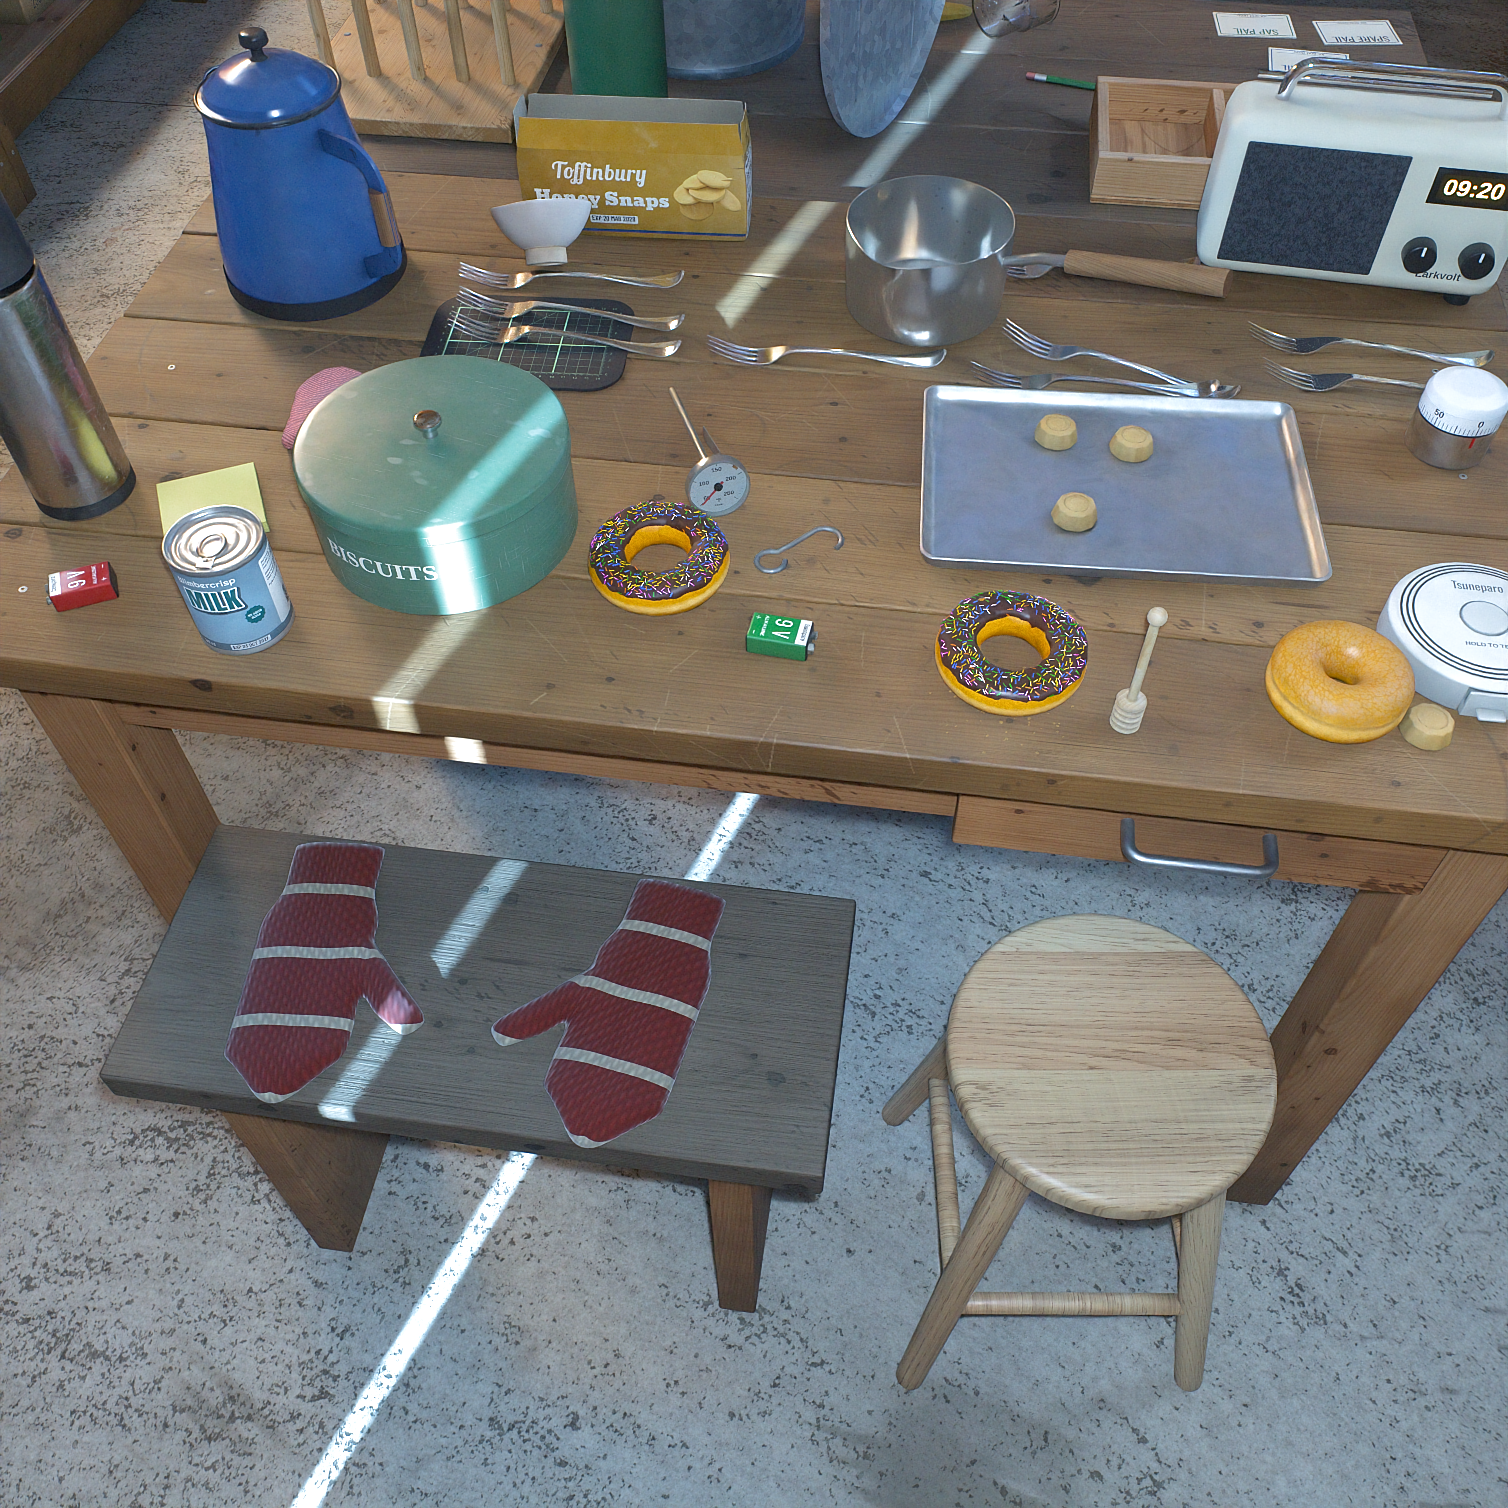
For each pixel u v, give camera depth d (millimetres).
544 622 1012
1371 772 917
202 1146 1552
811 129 1515
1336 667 945
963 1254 1211
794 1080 1110
